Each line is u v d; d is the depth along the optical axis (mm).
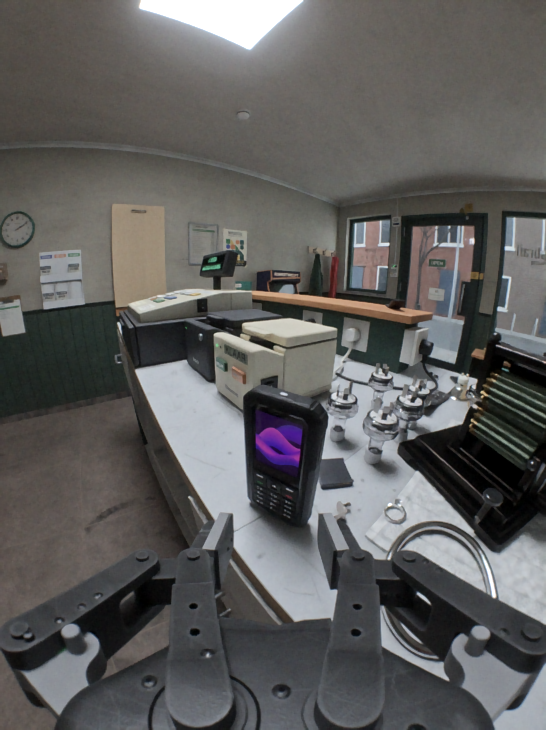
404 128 1250
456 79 639
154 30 477
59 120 902
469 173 1612
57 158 1196
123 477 1197
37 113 743
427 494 198
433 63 591
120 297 1844
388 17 403
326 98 1075
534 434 134
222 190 2211
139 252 1858
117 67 647
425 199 2348
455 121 992
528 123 692
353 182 2447
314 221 3113
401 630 83
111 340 1960
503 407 164
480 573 107
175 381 470
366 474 241
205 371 477
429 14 327
